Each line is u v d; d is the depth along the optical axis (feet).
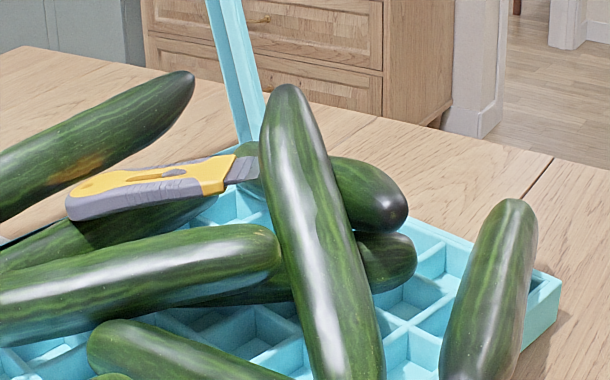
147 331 1.264
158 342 1.240
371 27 6.913
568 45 10.982
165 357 1.219
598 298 1.660
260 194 1.766
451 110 8.395
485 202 2.041
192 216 1.753
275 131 1.479
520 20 12.260
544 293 1.524
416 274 1.607
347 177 1.502
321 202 1.399
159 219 1.675
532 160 2.248
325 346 1.256
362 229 1.484
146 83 1.741
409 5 7.043
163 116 1.726
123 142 1.661
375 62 7.031
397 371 1.455
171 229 1.713
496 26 8.154
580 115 8.927
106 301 1.302
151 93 1.718
